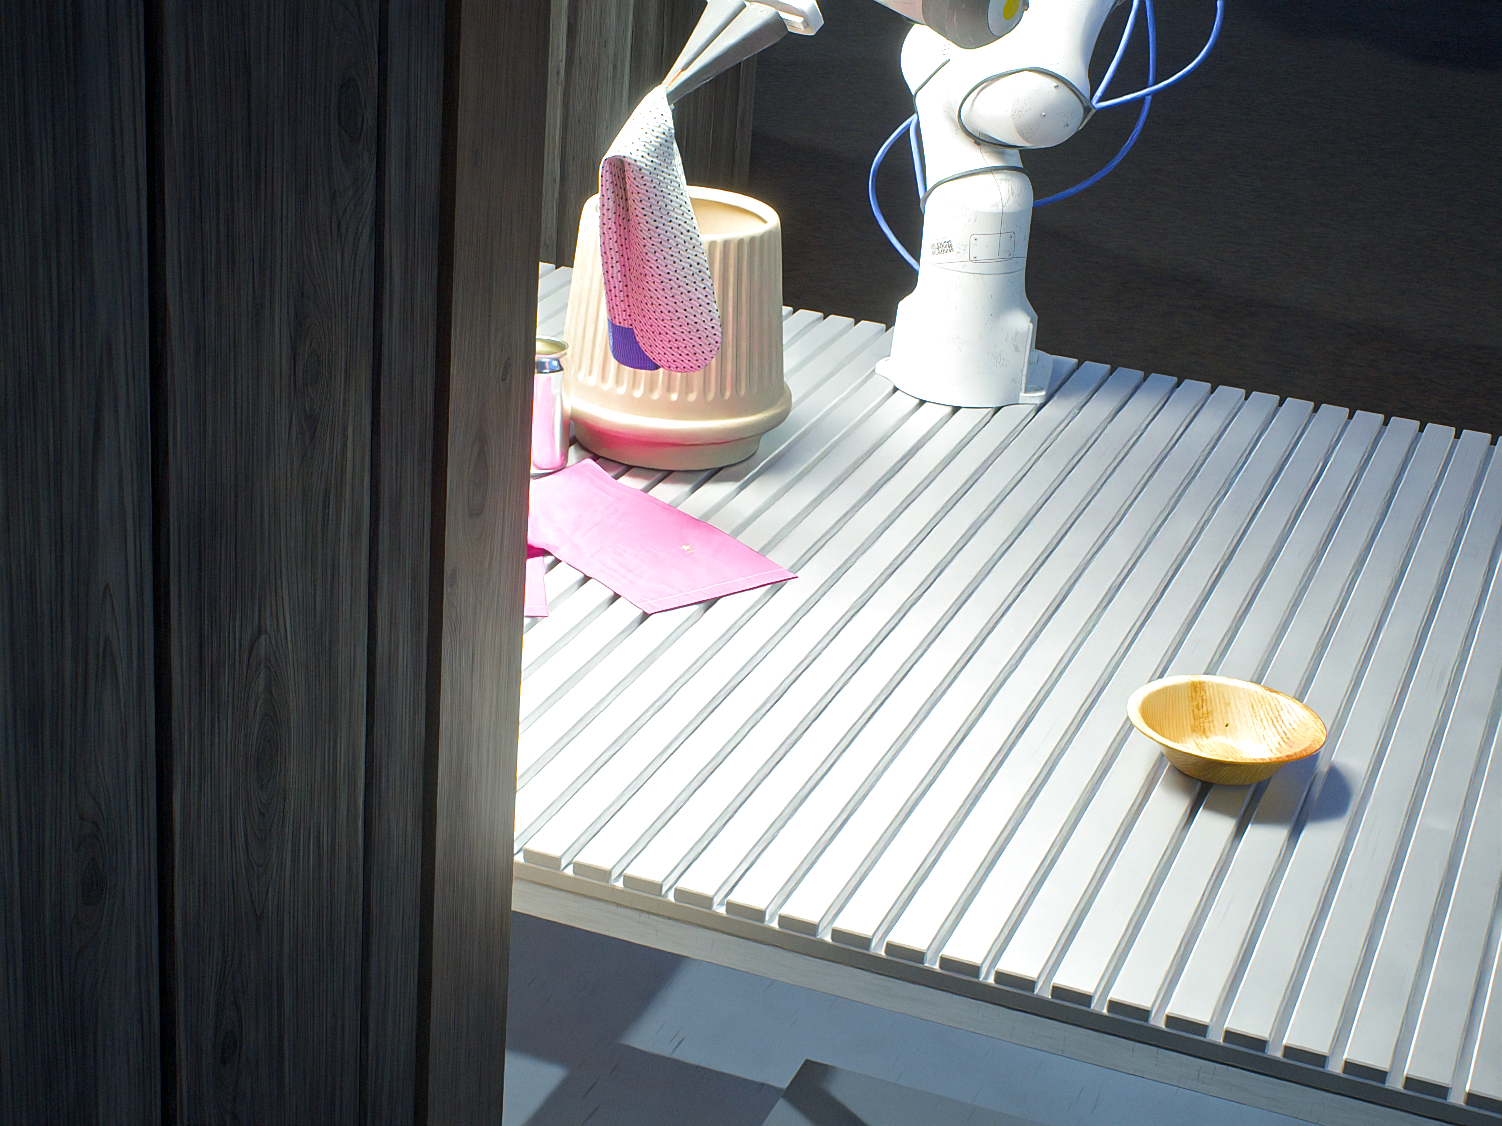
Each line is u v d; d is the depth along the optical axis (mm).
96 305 1010
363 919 1368
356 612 1278
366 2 1164
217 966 1213
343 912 1333
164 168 1034
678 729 1990
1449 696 2176
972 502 2481
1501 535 2533
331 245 1178
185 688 1133
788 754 1964
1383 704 2123
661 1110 2672
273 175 1116
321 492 1217
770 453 2566
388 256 1236
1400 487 2603
